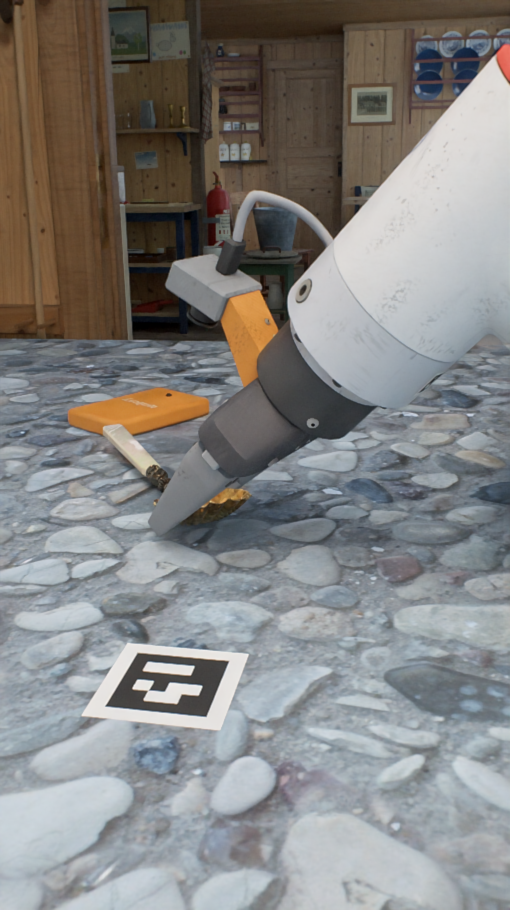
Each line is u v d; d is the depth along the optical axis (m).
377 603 0.417
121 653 0.378
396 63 7.847
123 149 5.719
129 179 5.772
